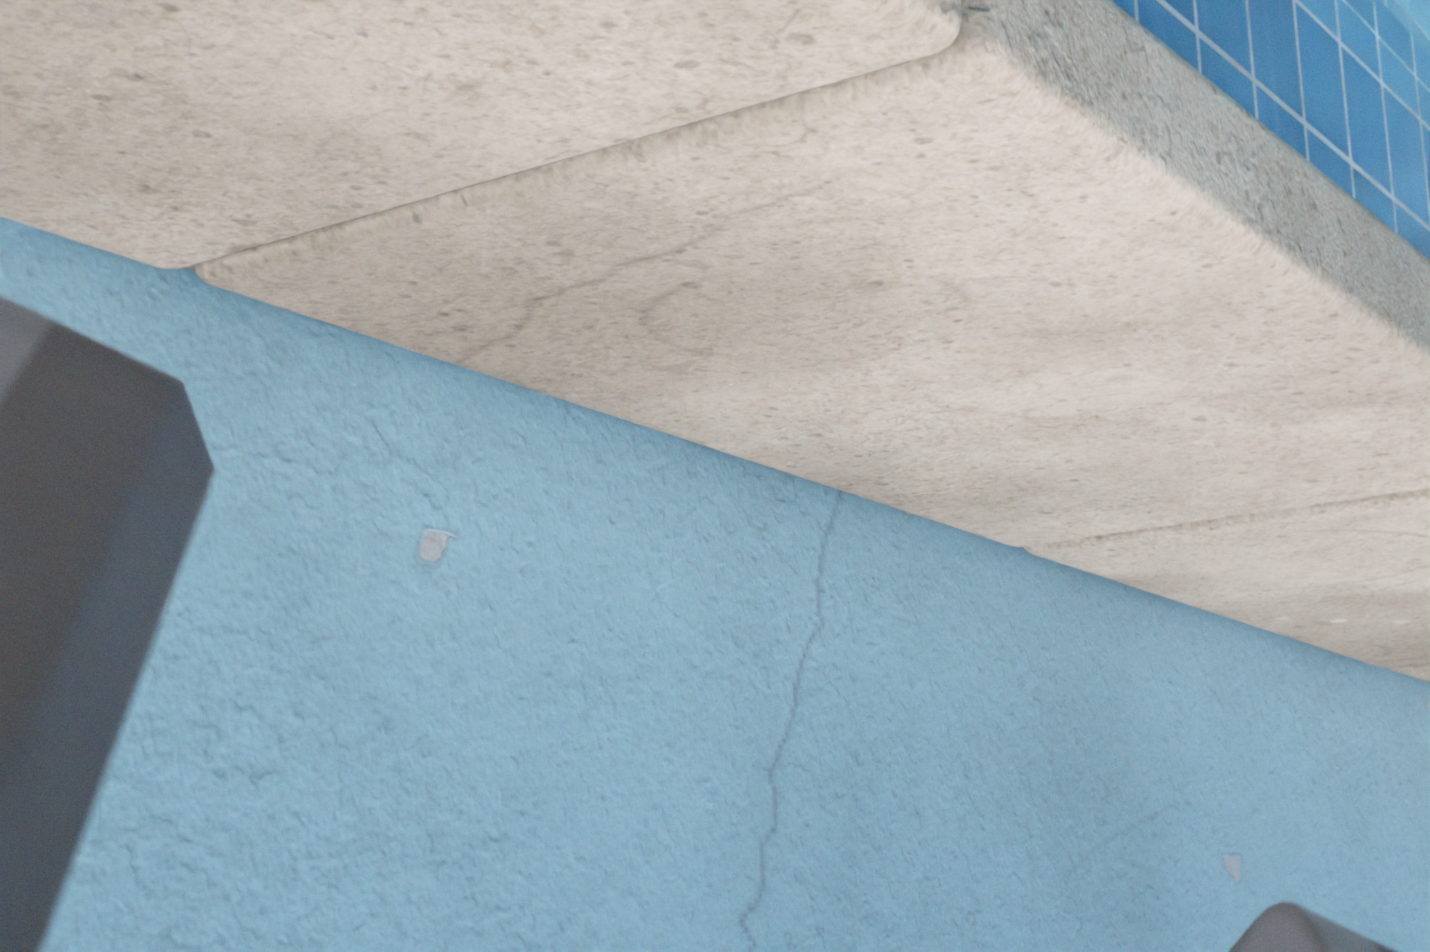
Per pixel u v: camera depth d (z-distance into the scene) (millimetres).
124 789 634
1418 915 1560
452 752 752
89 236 633
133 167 582
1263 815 1349
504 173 593
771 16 501
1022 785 1093
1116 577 1185
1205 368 793
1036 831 1098
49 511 54
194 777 656
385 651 732
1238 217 657
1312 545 1111
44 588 51
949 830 1026
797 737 931
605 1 492
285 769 687
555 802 793
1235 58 736
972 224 639
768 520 938
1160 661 1255
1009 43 540
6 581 50
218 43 509
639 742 840
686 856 853
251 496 693
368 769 717
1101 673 1188
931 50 521
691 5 495
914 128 568
